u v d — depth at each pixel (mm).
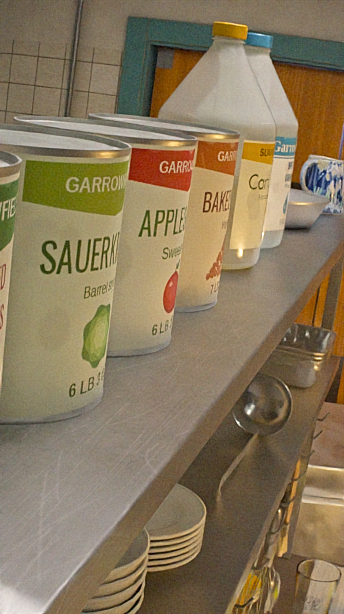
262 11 3136
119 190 618
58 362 607
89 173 583
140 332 778
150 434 619
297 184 3281
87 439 596
